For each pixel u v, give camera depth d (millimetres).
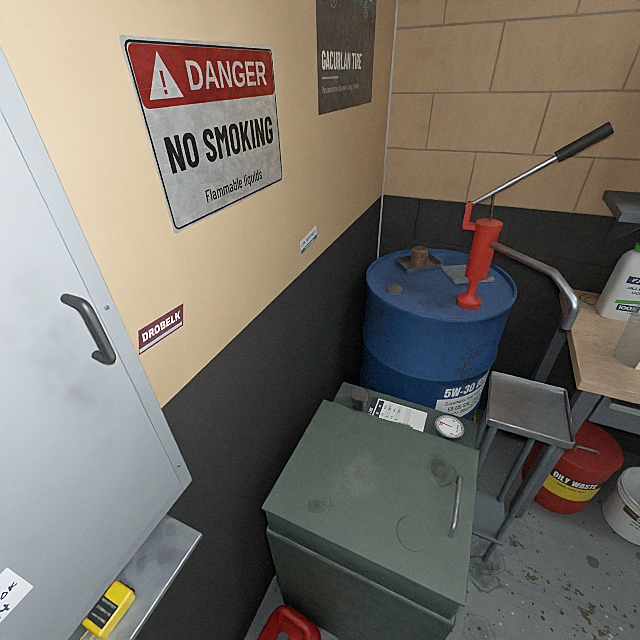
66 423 354
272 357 984
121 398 409
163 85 485
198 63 531
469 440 1145
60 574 387
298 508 872
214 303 695
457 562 767
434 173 1517
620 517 1501
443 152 1459
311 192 977
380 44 1208
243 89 633
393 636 975
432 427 1191
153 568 593
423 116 1419
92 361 365
